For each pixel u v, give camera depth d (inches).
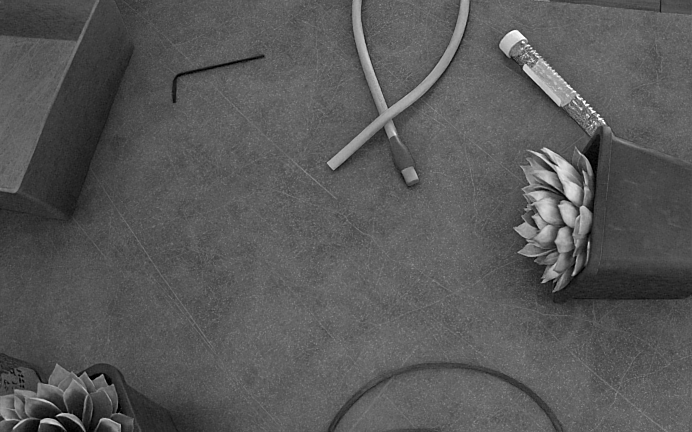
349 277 16.45
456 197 17.82
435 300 16.14
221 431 13.99
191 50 20.54
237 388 14.63
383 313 15.92
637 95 19.65
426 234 17.19
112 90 19.25
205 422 14.09
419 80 19.97
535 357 15.30
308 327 15.64
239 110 19.30
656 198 14.64
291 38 20.83
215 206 17.49
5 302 15.47
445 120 19.19
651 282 14.36
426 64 20.30
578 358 15.27
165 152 18.41
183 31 20.97
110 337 15.16
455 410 14.52
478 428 14.28
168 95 19.55
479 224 17.37
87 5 19.18
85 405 11.33
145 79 19.87
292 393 14.64
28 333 15.03
